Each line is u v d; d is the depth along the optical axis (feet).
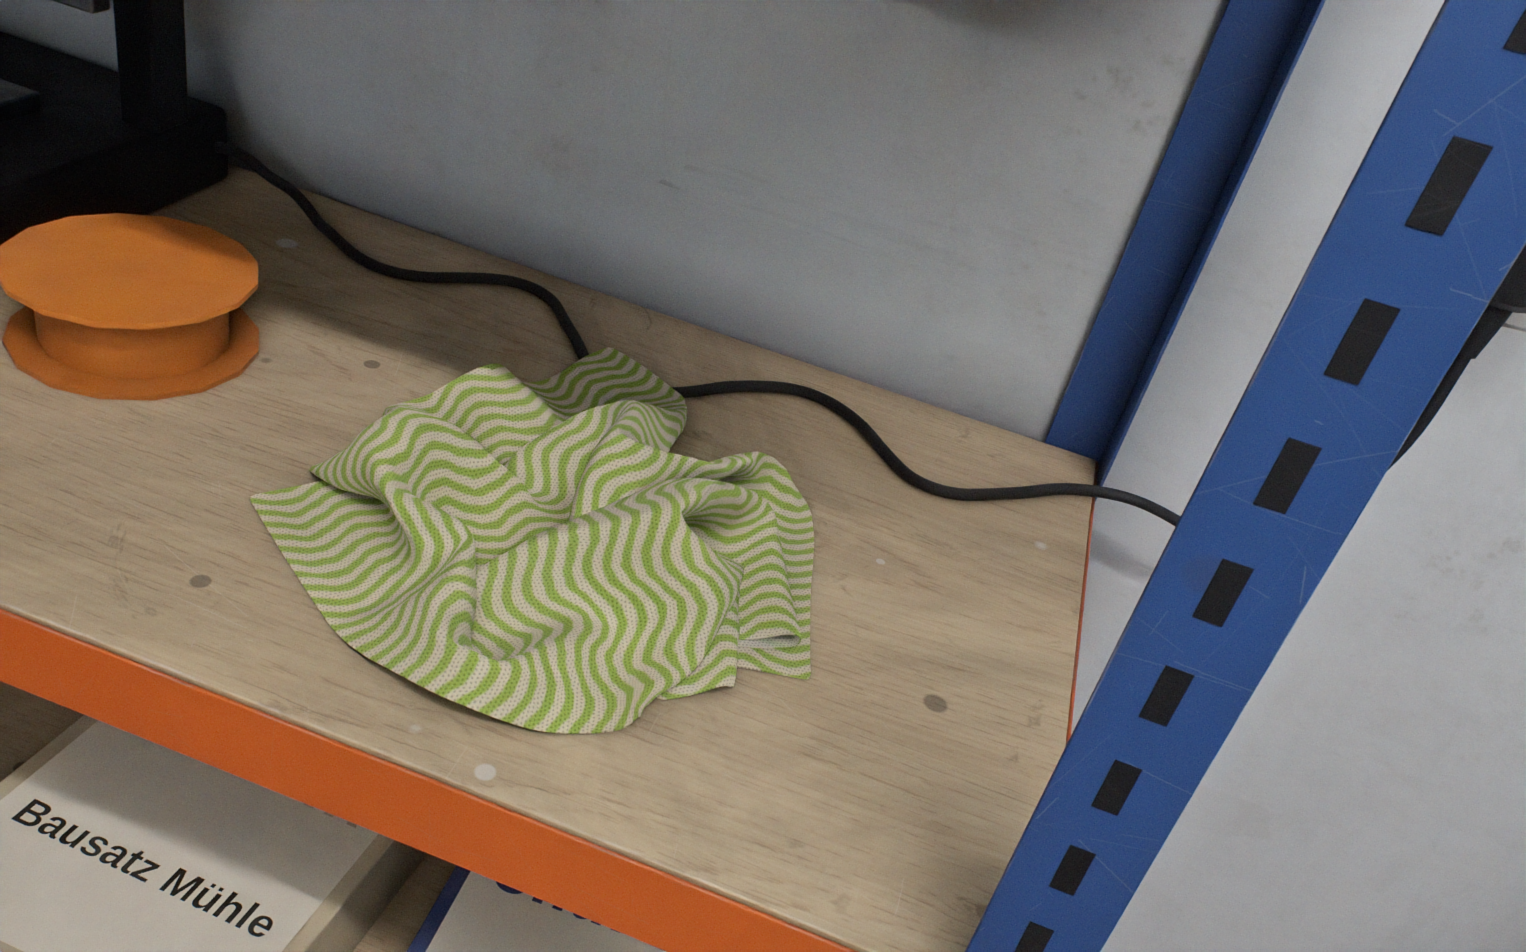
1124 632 1.139
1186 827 2.974
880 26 2.299
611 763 1.611
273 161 2.822
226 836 2.704
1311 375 0.979
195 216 2.584
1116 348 2.439
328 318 2.368
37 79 2.568
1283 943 3.057
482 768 1.561
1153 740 1.186
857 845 1.587
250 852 2.684
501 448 2.126
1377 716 2.686
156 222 2.236
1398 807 2.779
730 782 1.628
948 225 2.439
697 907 1.505
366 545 1.853
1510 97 0.853
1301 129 2.181
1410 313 0.936
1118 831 1.251
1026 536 2.262
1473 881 2.815
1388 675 2.632
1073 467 2.507
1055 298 2.447
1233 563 1.073
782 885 1.512
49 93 2.526
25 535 1.730
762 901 1.487
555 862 1.542
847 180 2.454
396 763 1.552
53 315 1.940
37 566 1.687
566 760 1.600
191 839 2.681
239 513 1.860
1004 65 2.269
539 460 2.052
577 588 1.797
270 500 1.892
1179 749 1.183
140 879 2.582
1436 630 2.553
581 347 2.439
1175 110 2.224
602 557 1.784
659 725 1.684
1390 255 0.921
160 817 2.709
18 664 1.661
